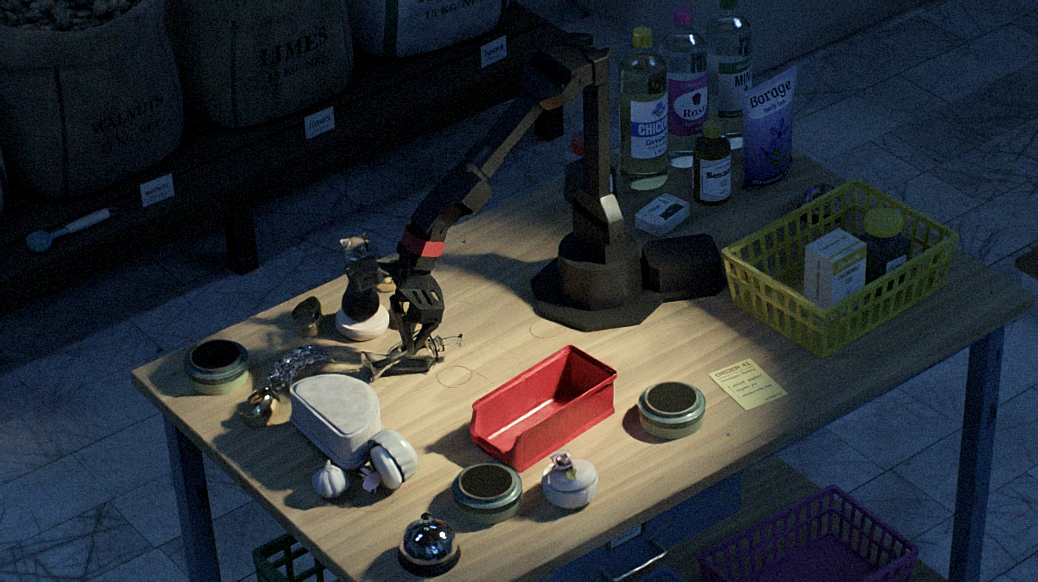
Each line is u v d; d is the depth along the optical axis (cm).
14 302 499.2
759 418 362.8
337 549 342.4
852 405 367.5
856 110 584.8
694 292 387.5
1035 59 601.9
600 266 381.5
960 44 609.0
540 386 365.0
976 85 592.6
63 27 503.5
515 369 374.7
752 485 443.5
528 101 362.2
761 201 409.7
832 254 373.8
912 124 578.9
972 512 409.1
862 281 379.4
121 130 508.0
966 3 625.9
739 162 419.7
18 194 518.0
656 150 409.1
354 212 556.5
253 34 520.8
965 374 499.9
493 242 402.6
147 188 510.3
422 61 556.7
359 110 540.3
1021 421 486.8
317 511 349.2
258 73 526.2
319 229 551.5
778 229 402.8
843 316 380.1
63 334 522.4
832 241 376.6
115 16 508.6
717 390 368.7
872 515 420.3
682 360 375.0
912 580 421.1
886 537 430.5
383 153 576.4
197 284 535.8
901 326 380.0
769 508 438.2
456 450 359.3
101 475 483.4
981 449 401.8
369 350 379.9
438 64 555.4
